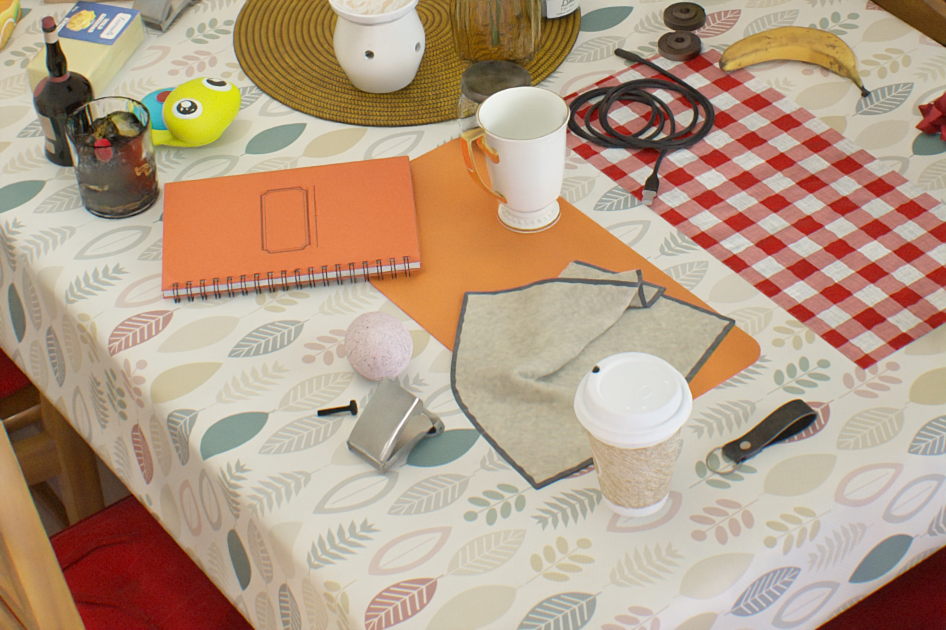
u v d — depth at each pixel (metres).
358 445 2.045
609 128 2.408
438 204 2.340
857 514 1.992
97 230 2.333
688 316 2.182
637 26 2.576
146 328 2.209
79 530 2.417
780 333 2.162
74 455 2.626
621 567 1.935
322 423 2.096
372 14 2.452
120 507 2.443
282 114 2.479
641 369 1.948
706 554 1.941
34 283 2.320
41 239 2.326
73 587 2.345
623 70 2.510
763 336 2.160
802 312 2.182
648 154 2.390
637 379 1.939
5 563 1.908
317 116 2.468
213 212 2.327
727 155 2.381
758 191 2.331
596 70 2.514
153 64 2.566
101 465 3.165
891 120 2.415
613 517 1.984
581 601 1.907
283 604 2.055
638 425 1.906
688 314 2.184
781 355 2.138
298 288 2.250
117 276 2.273
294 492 2.024
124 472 2.285
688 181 2.350
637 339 2.160
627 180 2.357
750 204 2.316
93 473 2.656
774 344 2.150
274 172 2.374
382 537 1.977
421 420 2.075
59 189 2.390
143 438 2.206
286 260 2.256
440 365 2.152
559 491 2.013
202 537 2.167
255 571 2.084
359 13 2.455
